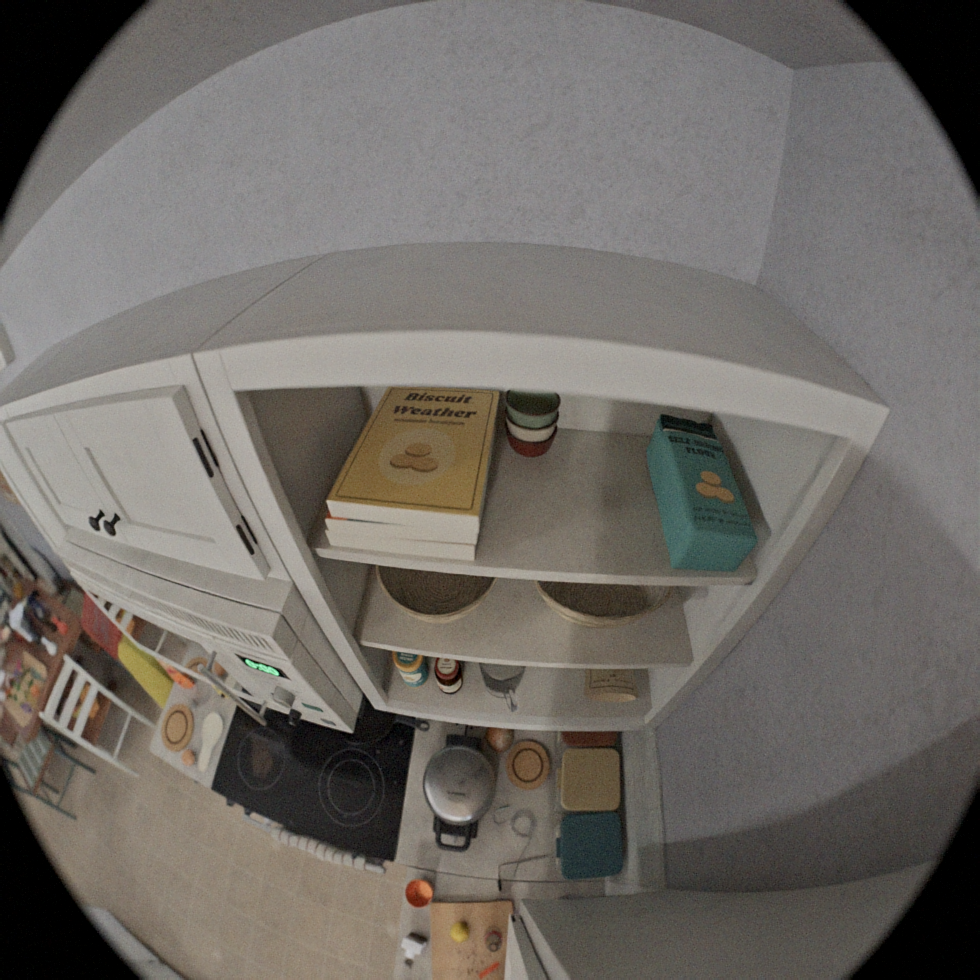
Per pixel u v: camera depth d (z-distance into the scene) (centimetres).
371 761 106.6
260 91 31.7
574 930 27.9
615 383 25.4
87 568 44.1
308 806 93.5
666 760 65.3
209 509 35.5
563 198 42.2
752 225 39.3
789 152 30.3
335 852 95.4
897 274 18.7
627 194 40.7
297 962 98.8
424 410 53.8
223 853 128.7
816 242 29.7
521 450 56.1
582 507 51.3
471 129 37.4
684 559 42.4
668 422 52.4
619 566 44.7
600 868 69.3
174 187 38.3
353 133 37.5
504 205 43.6
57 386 27.7
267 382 27.3
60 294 45.8
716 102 30.3
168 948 77.0
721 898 30.6
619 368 24.6
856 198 21.5
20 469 38.1
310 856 140.2
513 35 29.2
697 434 50.7
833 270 27.8
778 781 31.8
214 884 114.8
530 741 113.8
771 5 13.8
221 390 27.9
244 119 34.0
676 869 49.2
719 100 30.0
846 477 27.4
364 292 31.5
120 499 38.7
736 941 14.8
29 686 95.0
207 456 32.0
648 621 64.4
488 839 92.3
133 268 46.1
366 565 69.5
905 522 20.2
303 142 37.6
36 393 28.3
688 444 48.2
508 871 85.5
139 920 79.8
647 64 29.3
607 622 57.5
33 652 109.9
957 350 13.3
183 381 27.4
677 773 59.3
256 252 47.5
